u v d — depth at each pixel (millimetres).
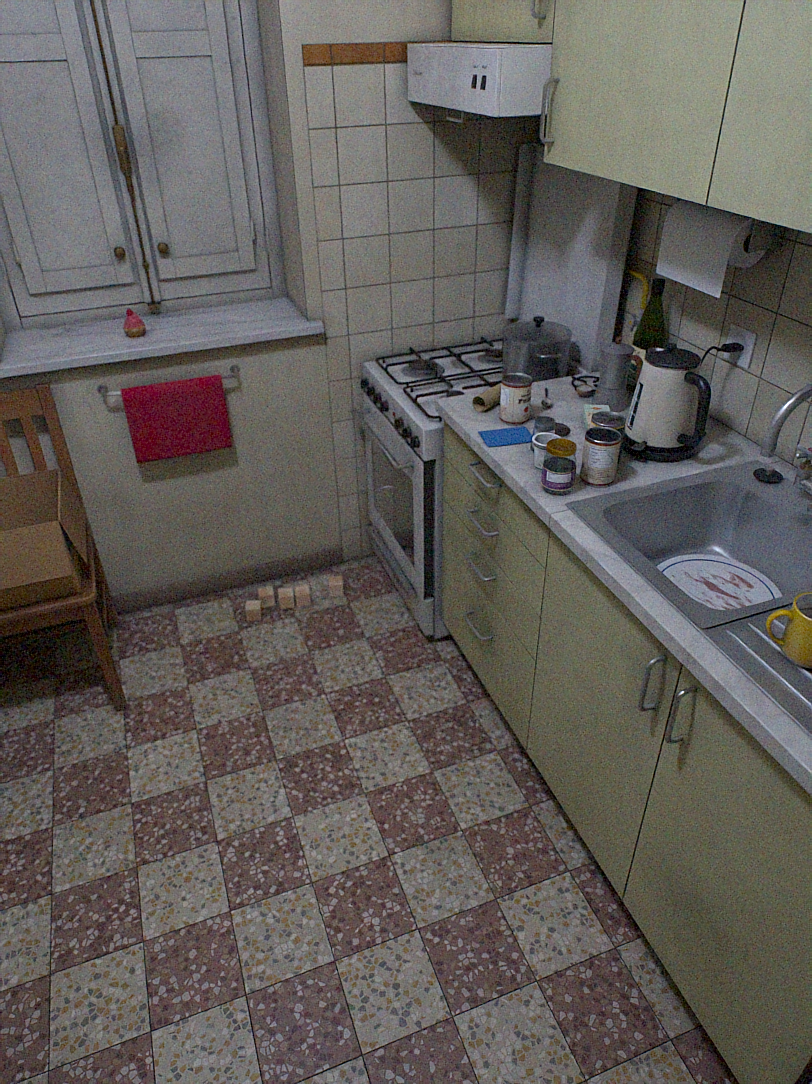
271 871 1875
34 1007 1623
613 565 1398
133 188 2240
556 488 1594
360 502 2829
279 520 2747
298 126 2101
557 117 1705
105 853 1924
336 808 2022
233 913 1787
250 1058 1535
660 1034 1558
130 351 2213
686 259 1701
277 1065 1524
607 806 1641
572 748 1745
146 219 2340
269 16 2049
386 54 2081
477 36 1962
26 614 2021
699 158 1331
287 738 2225
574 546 1482
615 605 1434
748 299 1715
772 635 1170
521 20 1758
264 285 2570
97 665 2498
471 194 2370
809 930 1114
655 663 1306
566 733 1758
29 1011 1616
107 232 2305
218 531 2682
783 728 1070
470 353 2470
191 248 2417
